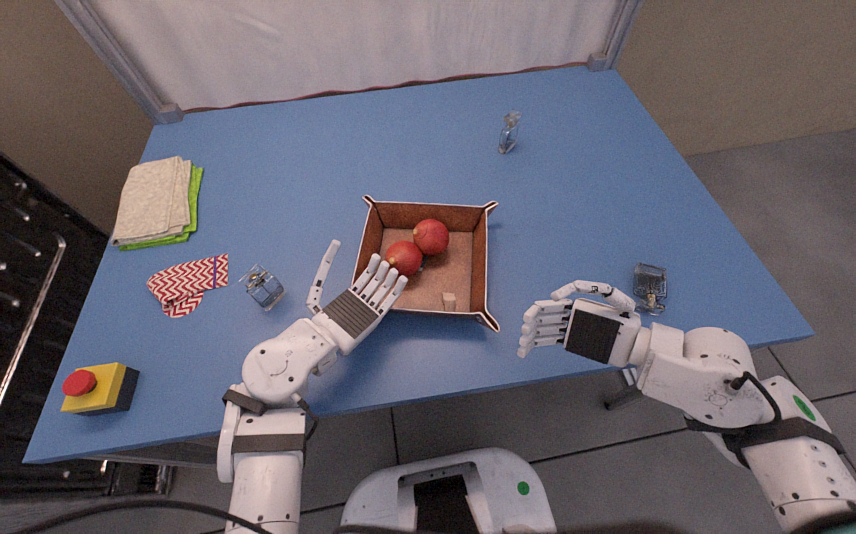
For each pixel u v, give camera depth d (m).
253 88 1.011
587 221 0.782
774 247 1.660
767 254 1.642
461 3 0.918
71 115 1.218
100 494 0.984
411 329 0.666
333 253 0.585
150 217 0.791
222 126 0.998
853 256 1.621
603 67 1.064
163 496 1.174
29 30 1.008
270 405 0.476
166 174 0.860
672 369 0.412
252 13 0.856
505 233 0.773
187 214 0.803
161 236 0.775
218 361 0.647
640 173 0.850
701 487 1.188
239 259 0.762
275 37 0.910
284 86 1.012
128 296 0.724
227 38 0.899
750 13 1.360
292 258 0.758
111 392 0.578
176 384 0.628
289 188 0.865
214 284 0.729
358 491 0.894
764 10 1.360
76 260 1.023
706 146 1.955
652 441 1.264
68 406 0.562
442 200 0.828
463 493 0.741
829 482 0.347
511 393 1.365
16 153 1.292
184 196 0.827
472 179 0.859
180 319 0.693
